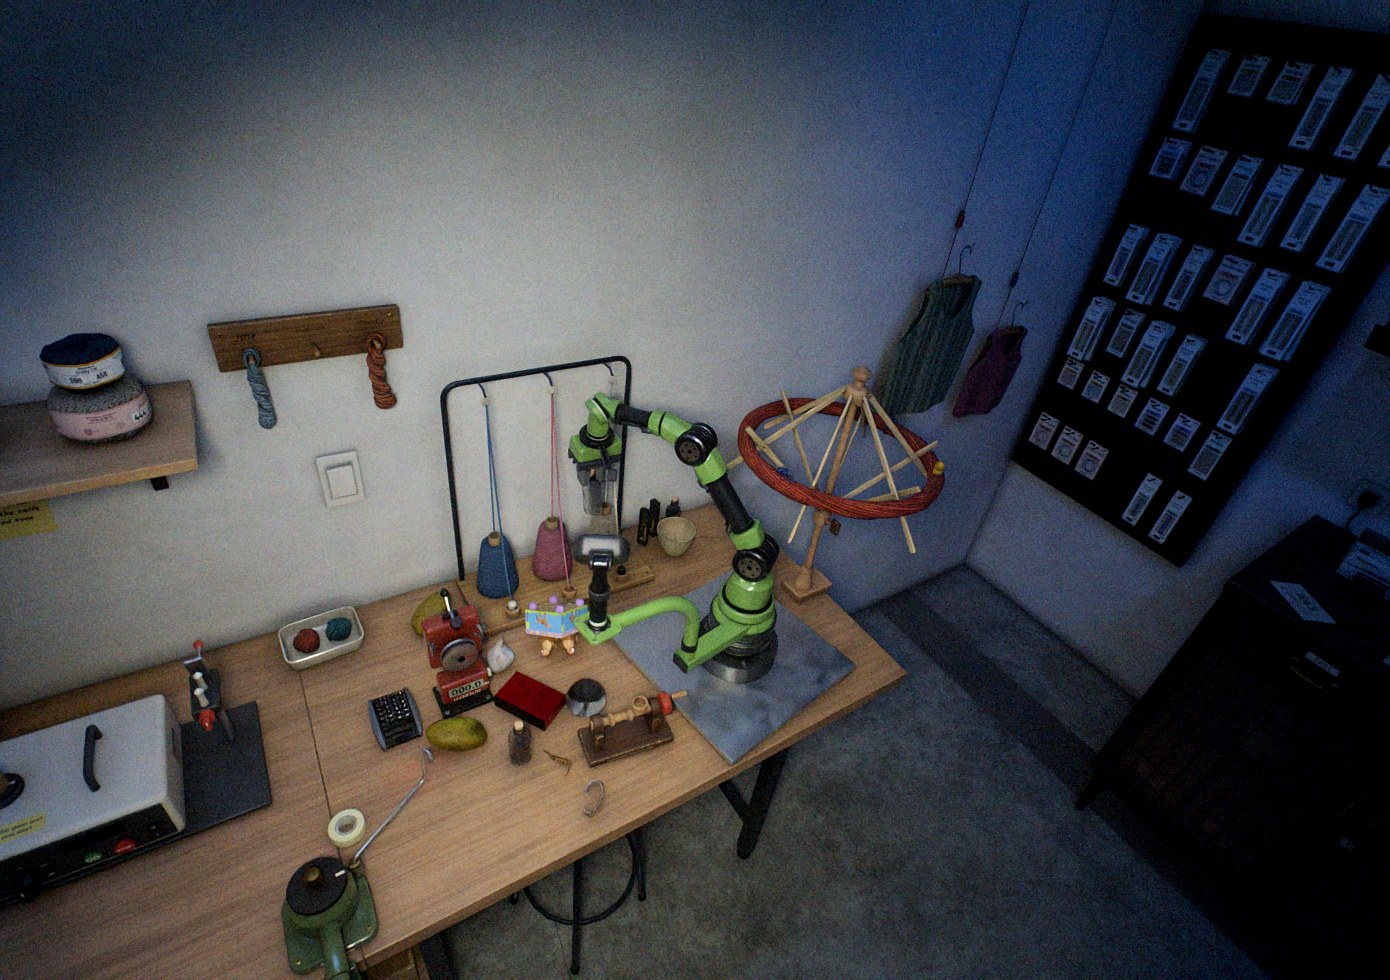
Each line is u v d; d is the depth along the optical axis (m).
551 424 1.413
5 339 0.919
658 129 1.282
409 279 1.184
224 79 0.902
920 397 2.119
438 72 1.037
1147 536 2.466
